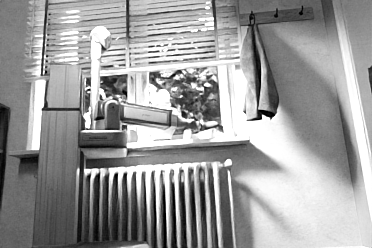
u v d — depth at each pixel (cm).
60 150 160.3
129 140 215.8
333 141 211.0
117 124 173.1
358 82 186.0
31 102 242.9
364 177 180.2
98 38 205.3
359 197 194.0
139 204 200.2
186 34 235.0
